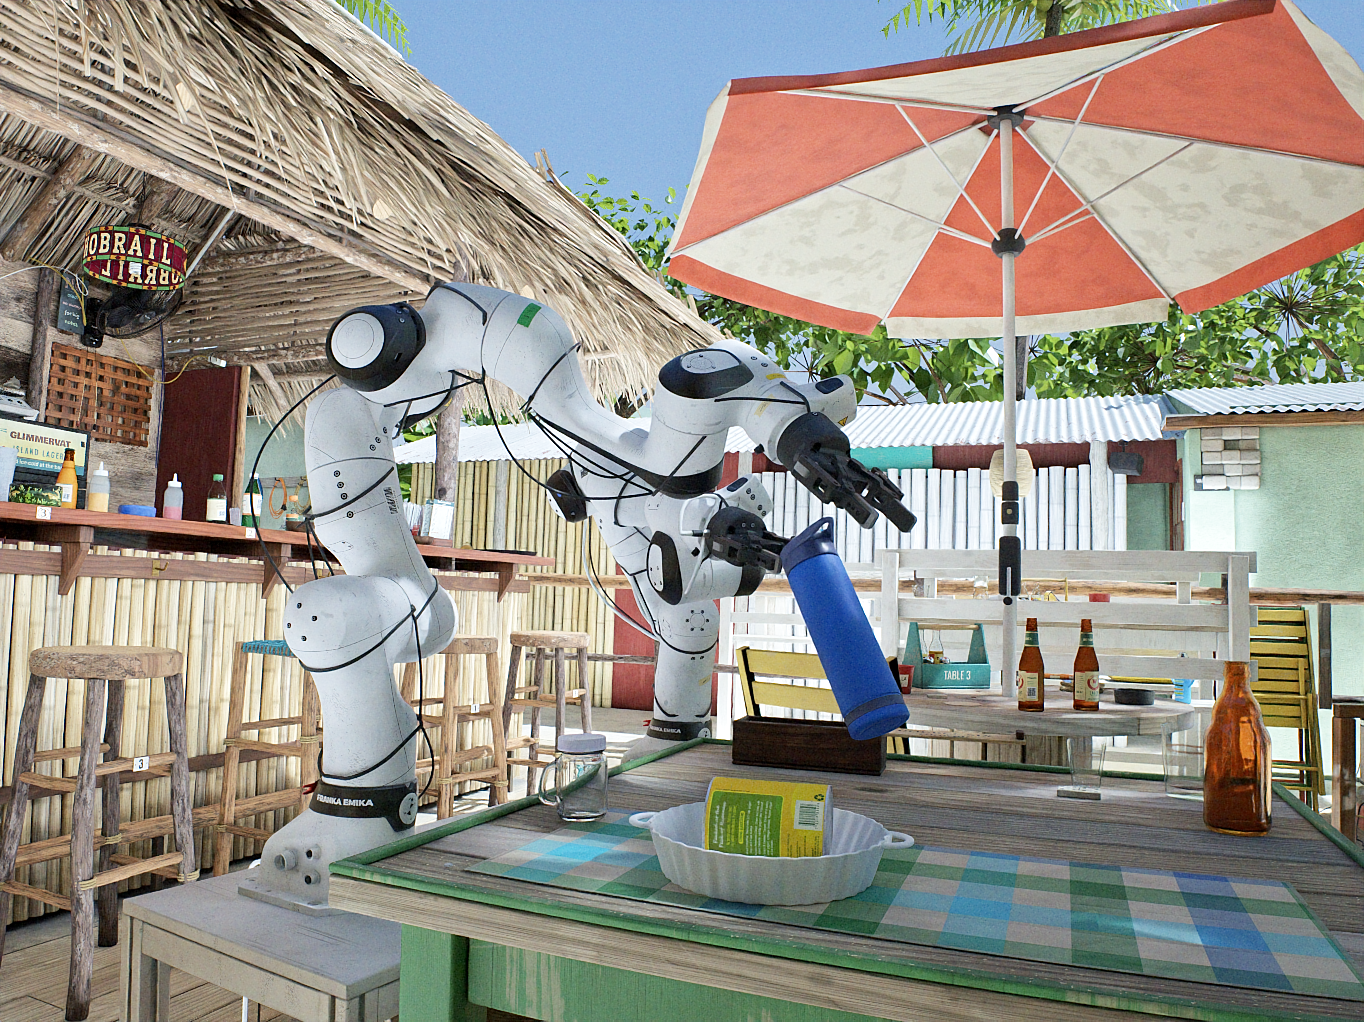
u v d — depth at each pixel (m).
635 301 3.913
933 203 3.132
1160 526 7.326
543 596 8.338
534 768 4.293
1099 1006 0.530
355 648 1.040
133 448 5.135
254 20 1.958
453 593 4.241
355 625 1.033
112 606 2.678
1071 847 0.893
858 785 1.186
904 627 4.182
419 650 1.123
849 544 7.259
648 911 0.686
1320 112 2.055
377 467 1.139
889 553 3.746
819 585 1.081
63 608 2.540
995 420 7.124
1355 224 2.575
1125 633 3.835
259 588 3.205
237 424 5.103
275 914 1.022
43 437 3.957
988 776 1.268
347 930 0.986
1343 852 0.872
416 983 0.753
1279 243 2.828
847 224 3.140
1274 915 0.686
